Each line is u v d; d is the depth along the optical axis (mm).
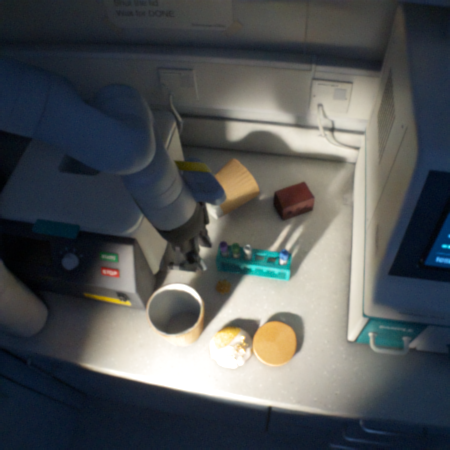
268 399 747
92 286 787
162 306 795
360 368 766
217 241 937
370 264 660
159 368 790
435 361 761
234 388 762
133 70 884
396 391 737
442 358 763
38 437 1205
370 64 787
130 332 833
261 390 757
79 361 804
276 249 917
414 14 606
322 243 918
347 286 859
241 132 1022
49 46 891
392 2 688
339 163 1038
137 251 750
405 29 587
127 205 747
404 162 515
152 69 874
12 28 881
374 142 755
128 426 1544
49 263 783
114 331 835
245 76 846
